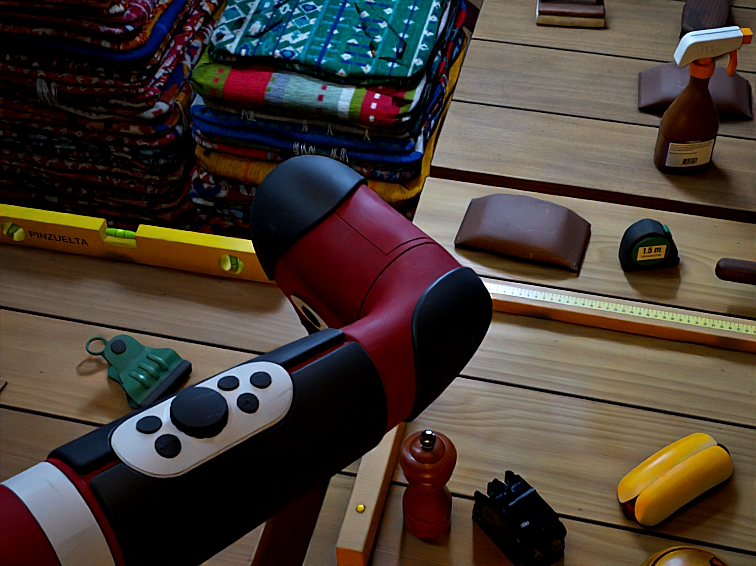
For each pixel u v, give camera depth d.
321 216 0.774
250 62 1.973
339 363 0.665
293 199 0.783
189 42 2.273
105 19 2.005
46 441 1.297
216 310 1.427
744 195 1.631
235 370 0.655
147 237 1.445
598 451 1.315
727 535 1.236
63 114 2.215
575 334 1.437
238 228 2.124
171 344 1.391
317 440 0.647
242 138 1.991
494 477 1.295
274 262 0.800
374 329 0.693
